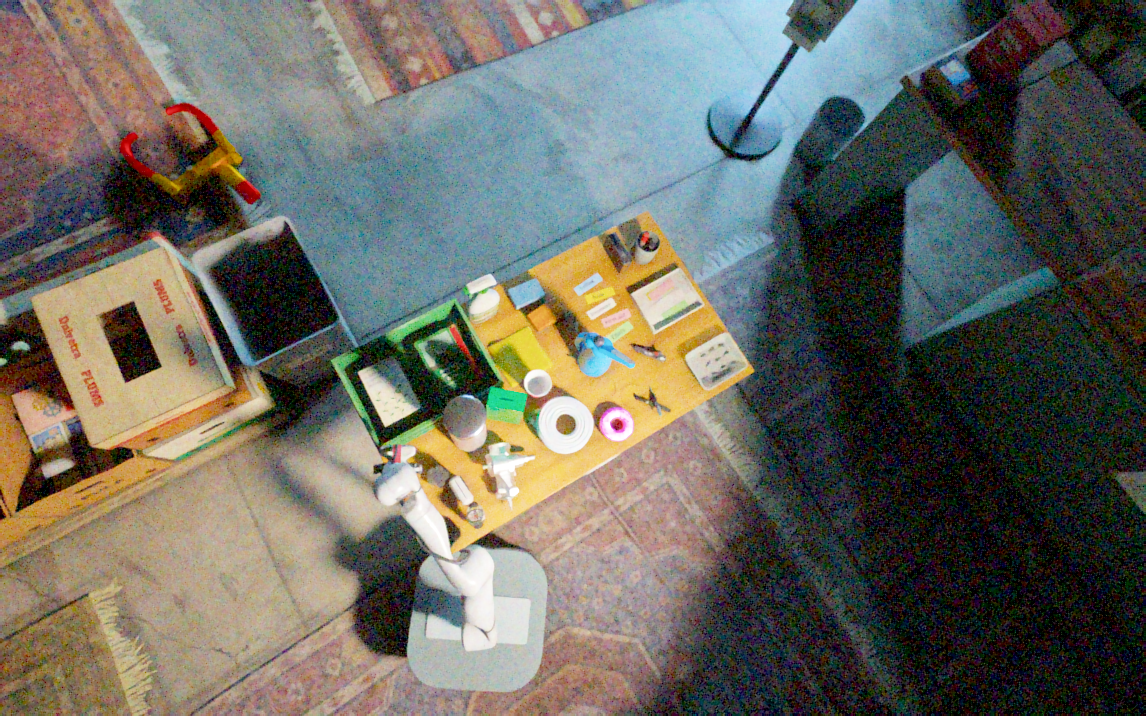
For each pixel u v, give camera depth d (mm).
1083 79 2254
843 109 2992
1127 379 2048
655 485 2596
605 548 2504
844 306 2933
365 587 2364
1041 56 2260
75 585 2255
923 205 3142
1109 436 2199
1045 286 2232
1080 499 2431
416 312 2678
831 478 2695
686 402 1919
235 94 2854
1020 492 2674
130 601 2261
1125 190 2140
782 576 2557
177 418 1912
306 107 2879
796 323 2875
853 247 3026
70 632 2212
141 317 1893
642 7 3269
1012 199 2078
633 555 2510
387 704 2265
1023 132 2160
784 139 3149
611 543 2512
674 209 2963
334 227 2737
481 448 1808
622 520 2542
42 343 2323
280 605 2313
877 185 2547
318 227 2729
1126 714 2579
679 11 3291
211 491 2390
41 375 2216
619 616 2441
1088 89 2244
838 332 2888
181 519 2352
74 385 1819
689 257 2904
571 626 2410
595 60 3142
